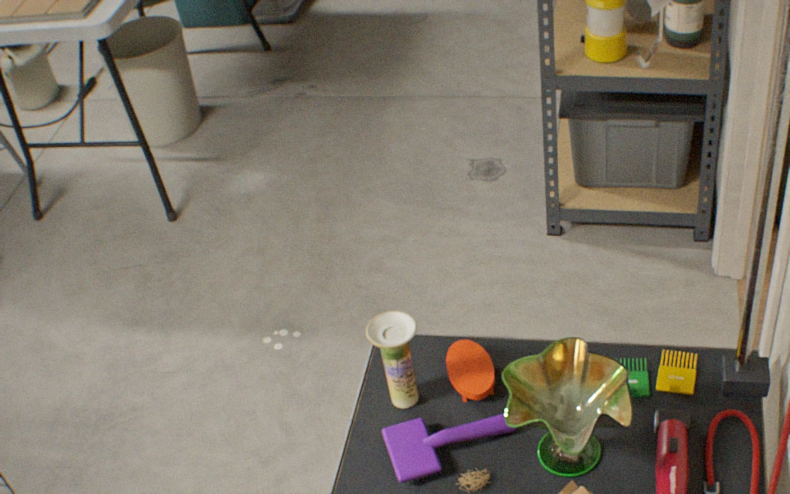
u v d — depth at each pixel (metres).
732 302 2.640
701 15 2.479
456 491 1.326
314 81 3.527
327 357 2.586
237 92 3.515
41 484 2.346
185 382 2.553
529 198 2.987
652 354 1.474
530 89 3.400
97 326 2.719
